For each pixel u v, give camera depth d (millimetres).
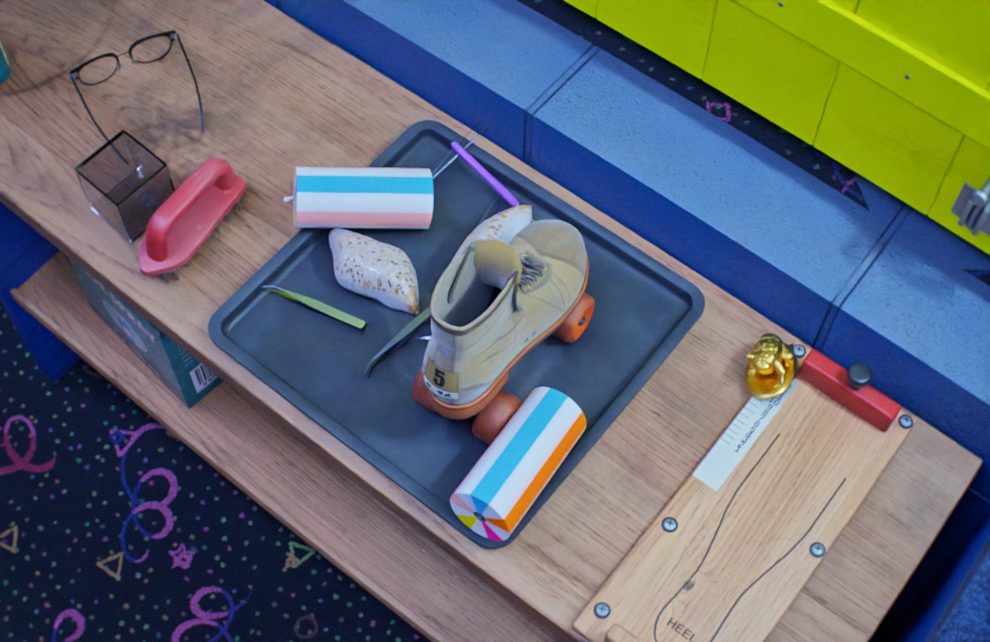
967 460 1389
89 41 1688
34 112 1626
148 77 1655
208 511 2294
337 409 1413
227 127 1613
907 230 1434
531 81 1536
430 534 1359
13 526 2272
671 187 1459
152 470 2333
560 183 1575
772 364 1395
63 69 1663
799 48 1304
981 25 1127
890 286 1396
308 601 2213
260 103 1633
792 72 1335
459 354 1228
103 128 1613
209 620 2192
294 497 1988
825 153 1486
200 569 2239
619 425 1410
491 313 1204
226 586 2224
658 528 1335
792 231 1431
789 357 1408
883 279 1400
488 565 1328
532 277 1335
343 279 1464
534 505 1339
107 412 2391
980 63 1158
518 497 1284
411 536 1958
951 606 1168
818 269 1406
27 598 2204
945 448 1397
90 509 2292
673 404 1423
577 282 1382
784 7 1266
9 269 2127
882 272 1405
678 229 1480
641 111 1515
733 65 1388
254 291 1470
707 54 1404
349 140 1603
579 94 1527
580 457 1366
